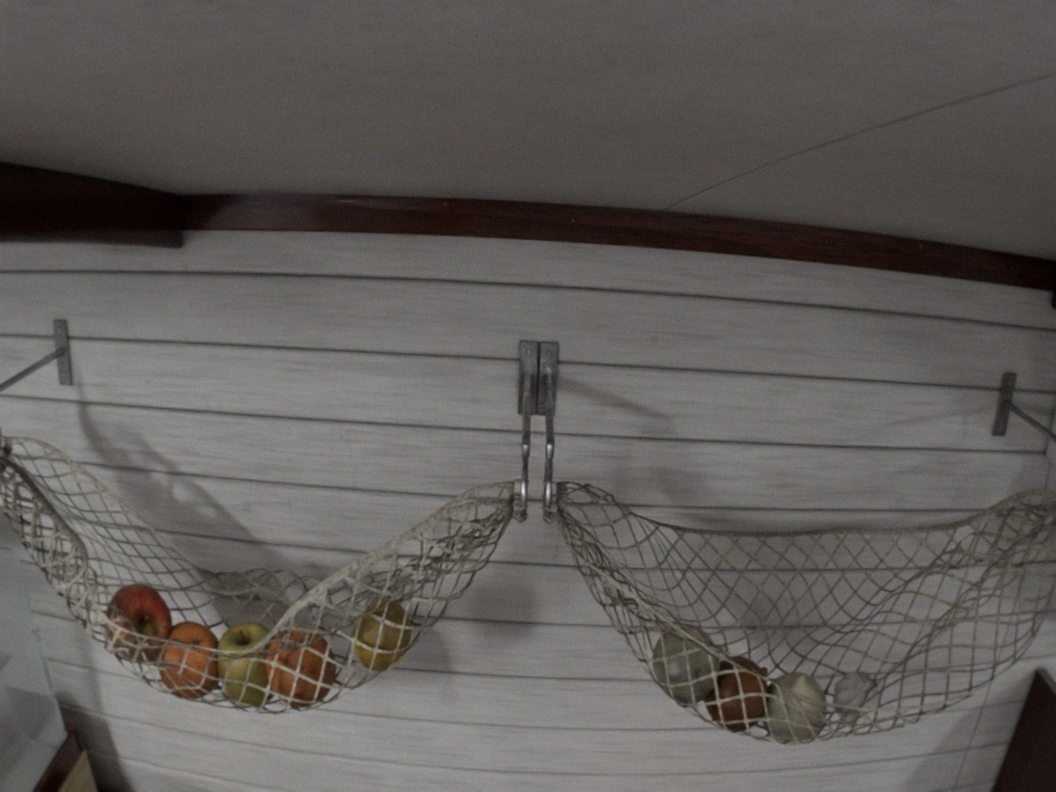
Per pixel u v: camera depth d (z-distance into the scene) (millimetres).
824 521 923
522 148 458
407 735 1002
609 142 413
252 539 923
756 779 1032
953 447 901
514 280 844
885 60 193
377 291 846
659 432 890
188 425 884
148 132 392
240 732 1005
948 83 203
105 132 382
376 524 918
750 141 367
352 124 385
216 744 1012
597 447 894
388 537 922
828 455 900
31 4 155
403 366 868
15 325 848
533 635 959
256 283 841
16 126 336
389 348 862
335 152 498
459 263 839
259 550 927
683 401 881
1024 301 852
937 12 146
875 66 201
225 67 249
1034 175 331
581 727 998
